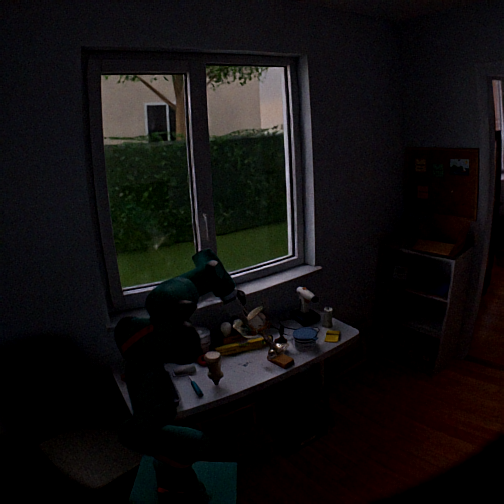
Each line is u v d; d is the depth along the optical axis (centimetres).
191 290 89.4
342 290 215.5
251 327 118.0
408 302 226.4
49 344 115.6
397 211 246.8
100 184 150.4
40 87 131.9
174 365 137.9
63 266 131.6
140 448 60.4
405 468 105.7
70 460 83.1
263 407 172.7
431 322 201.1
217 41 176.0
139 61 162.6
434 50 226.5
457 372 177.7
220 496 64.2
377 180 234.5
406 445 124.0
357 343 218.2
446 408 145.2
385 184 239.2
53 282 128.2
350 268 219.5
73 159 138.2
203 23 172.4
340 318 214.7
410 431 135.0
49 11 134.1
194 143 175.4
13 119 125.2
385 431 141.0
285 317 182.7
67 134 137.4
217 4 176.7
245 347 151.3
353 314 221.5
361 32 231.9
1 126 122.3
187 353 69.7
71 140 138.2
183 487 59.8
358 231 223.6
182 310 81.8
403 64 249.9
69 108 138.3
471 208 201.4
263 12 191.0
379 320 231.1
